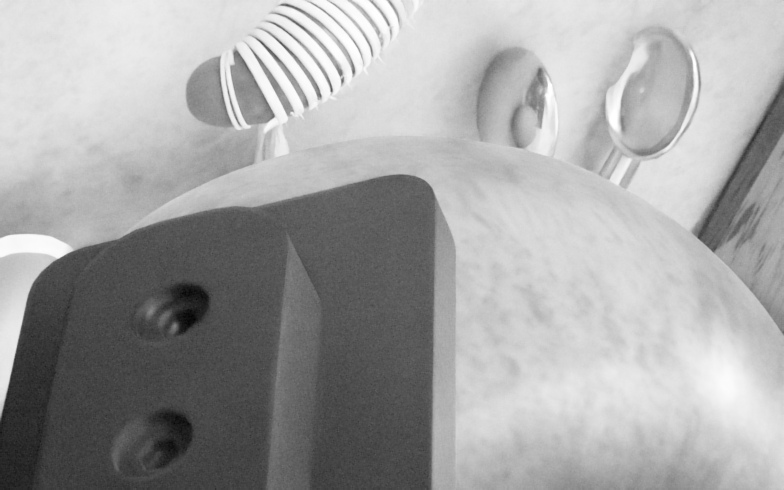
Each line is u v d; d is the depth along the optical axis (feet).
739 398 0.543
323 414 0.463
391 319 0.479
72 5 1.288
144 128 1.395
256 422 0.434
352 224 0.508
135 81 1.361
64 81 1.328
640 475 0.523
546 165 0.605
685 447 0.528
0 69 1.293
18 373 0.508
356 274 0.494
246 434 0.432
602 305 0.536
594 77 1.617
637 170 1.650
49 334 0.515
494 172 0.581
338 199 0.517
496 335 0.523
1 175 1.355
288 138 1.477
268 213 0.483
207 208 0.584
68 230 1.423
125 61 1.344
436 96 1.532
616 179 1.644
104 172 1.403
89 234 1.437
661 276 0.555
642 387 0.527
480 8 1.491
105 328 0.472
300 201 0.521
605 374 0.524
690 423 0.530
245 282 0.468
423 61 1.498
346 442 0.455
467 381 0.516
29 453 0.485
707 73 1.692
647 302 0.543
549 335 0.525
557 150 1.656
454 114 1.557
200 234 0.486
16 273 1.378
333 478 0.448
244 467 0.425
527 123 1.502
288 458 0.437
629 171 1.640
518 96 1.501
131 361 0.461
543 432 0.516
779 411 0.555
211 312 0.464
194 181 1.456
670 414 0.528
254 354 0.449
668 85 1.613
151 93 1.376
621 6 1.574
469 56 1.521
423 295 0.481
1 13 1.263
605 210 0.577
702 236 1.836
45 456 0.447
